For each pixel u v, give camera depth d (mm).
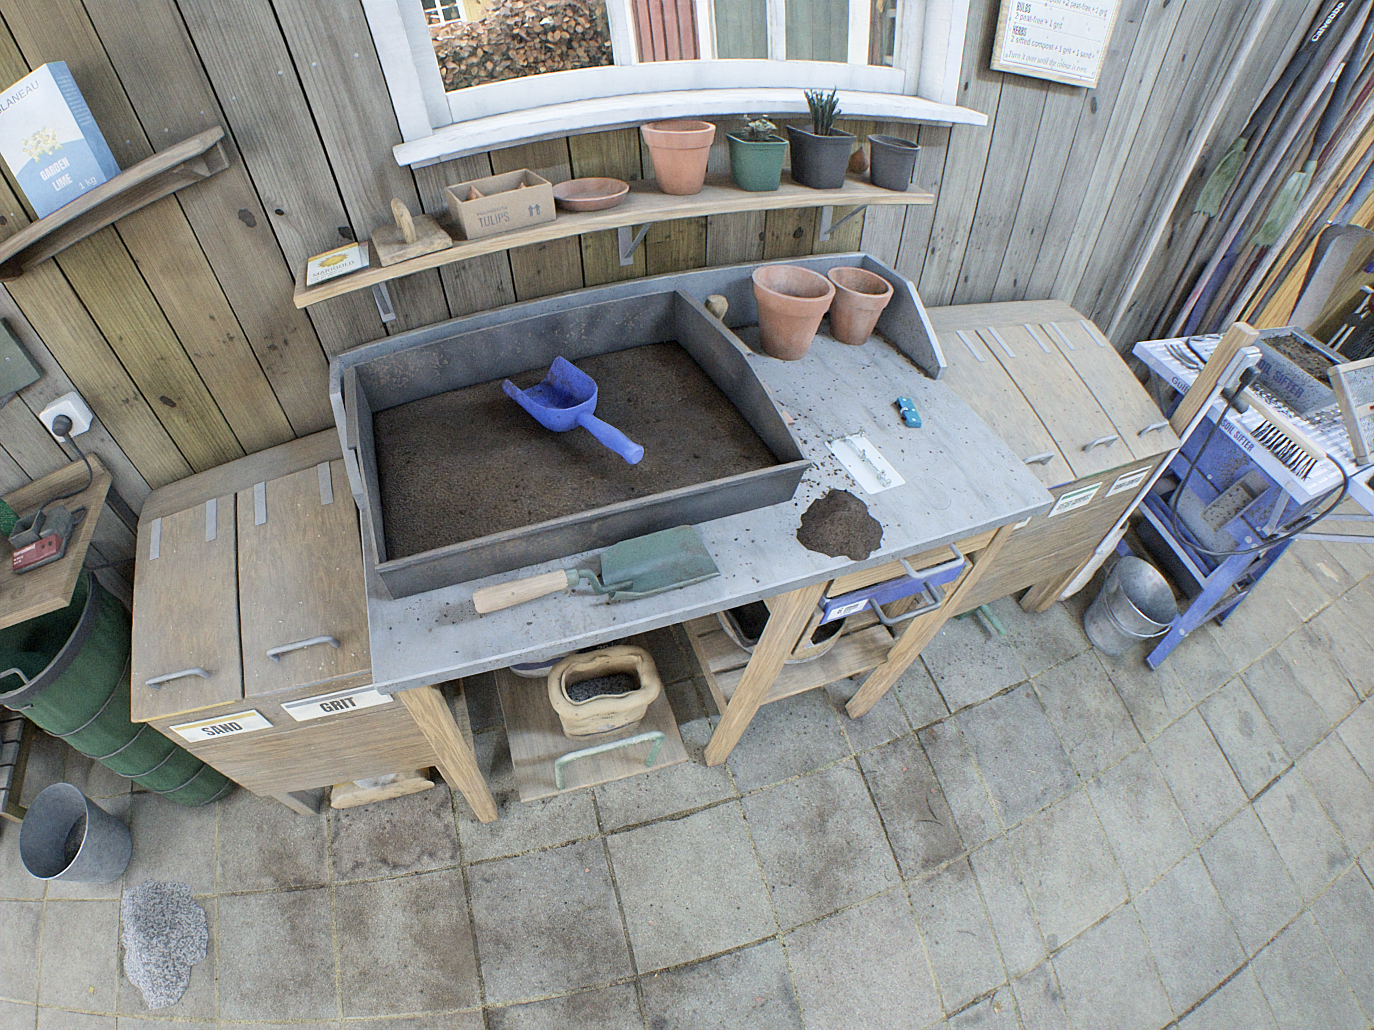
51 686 1023
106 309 825
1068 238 692
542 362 914
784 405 789
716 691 1181
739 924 1071
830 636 1128
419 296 900
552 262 867
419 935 1258
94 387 939
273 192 727
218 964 1313
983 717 1106
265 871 1445
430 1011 1142
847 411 749
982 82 491
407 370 908
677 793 1293
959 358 788
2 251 576
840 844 1090
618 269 879
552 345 891
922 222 751
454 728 932
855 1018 854
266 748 1076
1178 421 574
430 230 708
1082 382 693
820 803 1162
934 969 839
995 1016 709
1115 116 435
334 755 1133
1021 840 899
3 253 578
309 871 1418
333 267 724
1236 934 456
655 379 821
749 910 1082
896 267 841
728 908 1100
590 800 1348
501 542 678
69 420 934
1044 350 740
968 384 765
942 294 878
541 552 709
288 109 628
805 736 1267
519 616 696
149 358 916
